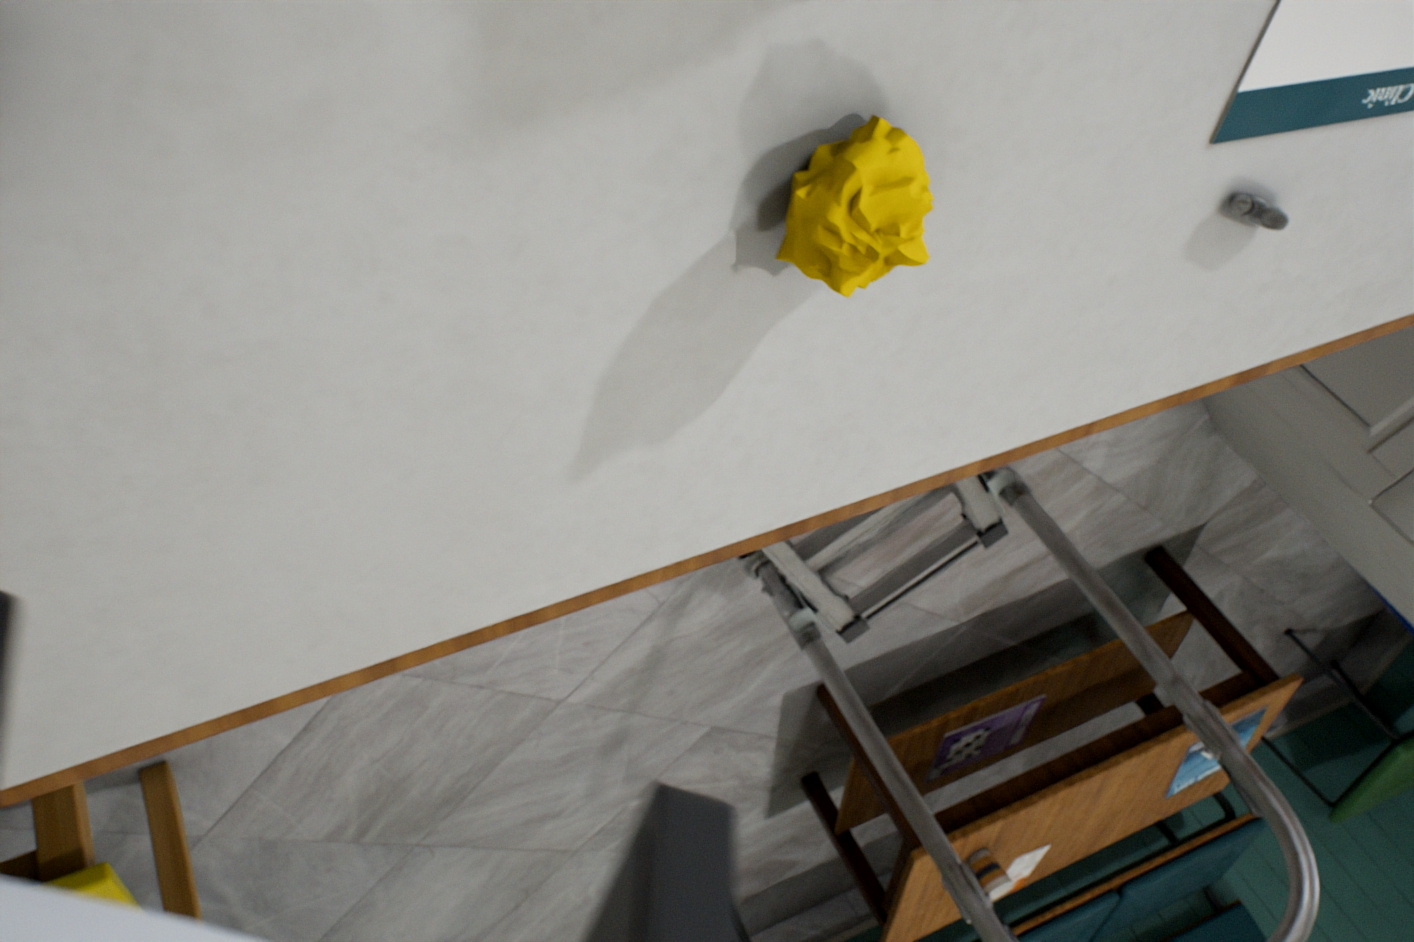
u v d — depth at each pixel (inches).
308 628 13.91
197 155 9.43
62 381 10.30
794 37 11.10
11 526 11.12
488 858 101.09
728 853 2.29
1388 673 166.67
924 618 105.17
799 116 11.77
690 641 90.66
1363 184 17.08
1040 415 17.65
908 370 15.47
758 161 11.95
